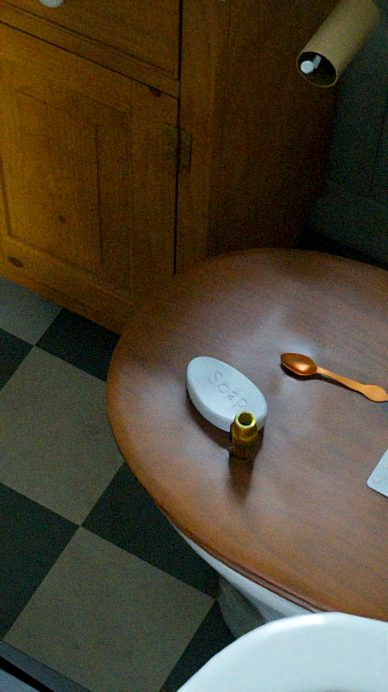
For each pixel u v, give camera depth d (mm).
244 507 1355
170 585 1797
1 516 1843
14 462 1885
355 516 1352
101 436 1909
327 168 1978
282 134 1683
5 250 1862
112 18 1392
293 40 1552
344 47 1386
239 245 1734
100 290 1812
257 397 1386
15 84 1571
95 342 1987
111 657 1744
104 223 1695
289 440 1394
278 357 1444
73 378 1956
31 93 1567
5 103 1616
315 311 1475
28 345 1982
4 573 1800
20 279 1902
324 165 1945
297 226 1963
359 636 902
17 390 1944
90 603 1782
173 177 1541
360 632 904
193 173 1517
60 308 2016
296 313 1473
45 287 1882
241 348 1449
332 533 1342
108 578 1800
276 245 1903
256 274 1500
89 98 1525
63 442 1903
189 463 1379
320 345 1453
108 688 1723
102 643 1754
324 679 887
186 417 1405
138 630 1764
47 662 1738
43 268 1846
